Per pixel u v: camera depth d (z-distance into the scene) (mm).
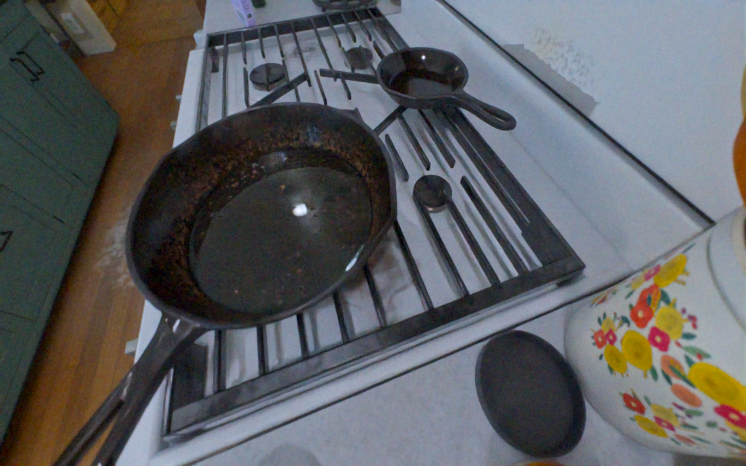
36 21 1441
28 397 1059
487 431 223
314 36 667
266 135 349
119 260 1386
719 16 200
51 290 1184
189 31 2910
